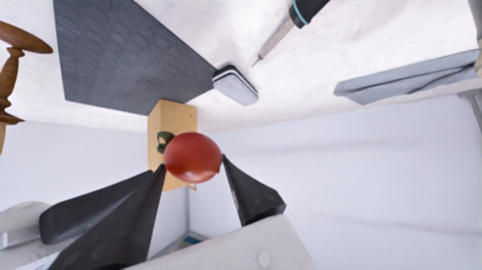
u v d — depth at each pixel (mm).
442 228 436
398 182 514
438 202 449
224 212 935
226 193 944
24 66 197
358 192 578
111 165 680
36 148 461
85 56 190
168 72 252
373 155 566
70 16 133
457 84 374
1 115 128
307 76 305
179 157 98
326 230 622
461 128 439
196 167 97
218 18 158
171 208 982
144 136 867
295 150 742
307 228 665
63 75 226
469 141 426
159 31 165
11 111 358
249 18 161
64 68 209
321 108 565
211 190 1016
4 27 132
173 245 926
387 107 558
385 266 500
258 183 90
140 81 272
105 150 664
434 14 157
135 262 54
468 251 397
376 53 232
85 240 50
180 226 1031
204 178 105
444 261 422
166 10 143
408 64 267
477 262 383
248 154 889
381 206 532
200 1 137
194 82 296
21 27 139
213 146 113
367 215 552
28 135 447
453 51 227
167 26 162
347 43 207
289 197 729
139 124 630
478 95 409
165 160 106
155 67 233
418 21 167
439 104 475
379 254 514
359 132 602
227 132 998
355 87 368
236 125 814
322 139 679
